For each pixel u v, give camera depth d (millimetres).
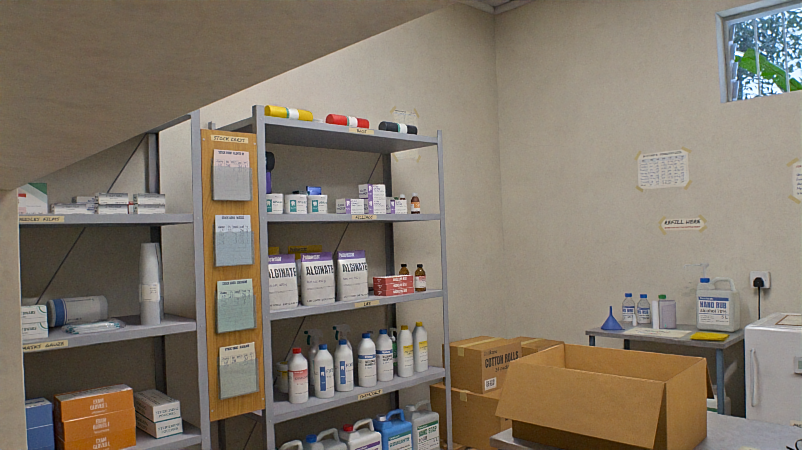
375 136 2804
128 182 2444
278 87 2965
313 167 3097
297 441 2531
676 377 1293
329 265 2665
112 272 2387
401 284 2930
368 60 3385
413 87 3629
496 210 4155
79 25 161
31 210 1984
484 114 4102
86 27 163
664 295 3228
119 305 2401
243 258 2284
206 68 208
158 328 2060
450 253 3808
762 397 2483
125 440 2018
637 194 3469
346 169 3248
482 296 4016
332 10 159
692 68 3221
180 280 2584
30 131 306
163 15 157
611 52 3572
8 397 607
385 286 2863
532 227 4014
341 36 181
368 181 3325
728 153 3093
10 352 610
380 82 3443
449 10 3889
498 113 4208
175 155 2588
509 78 4134
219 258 2215
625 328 3200
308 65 3096
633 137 3482
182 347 2578
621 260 3548
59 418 1910
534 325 4010
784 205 2899
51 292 2226
